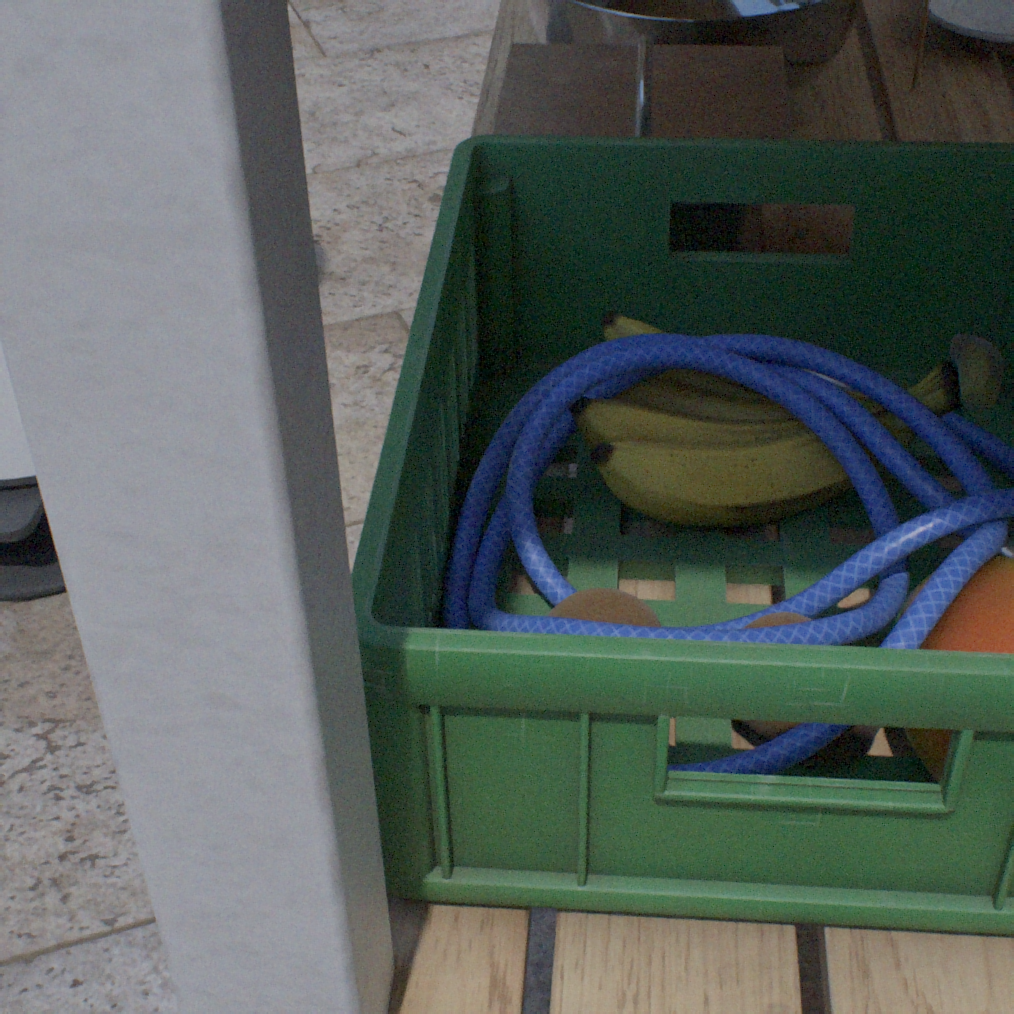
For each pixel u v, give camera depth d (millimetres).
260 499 348
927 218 755
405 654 481
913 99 1101
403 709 499
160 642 380
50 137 295
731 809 525
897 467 683
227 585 366
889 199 750
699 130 839
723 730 622
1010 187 741
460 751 518
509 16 1237
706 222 824
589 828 538
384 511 532
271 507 349
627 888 549
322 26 1748
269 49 316
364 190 1439
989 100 1097
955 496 734
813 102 1101
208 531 356
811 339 804
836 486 704
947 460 676
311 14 1776
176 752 406
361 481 1099
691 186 755
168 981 784
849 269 776
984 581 588
